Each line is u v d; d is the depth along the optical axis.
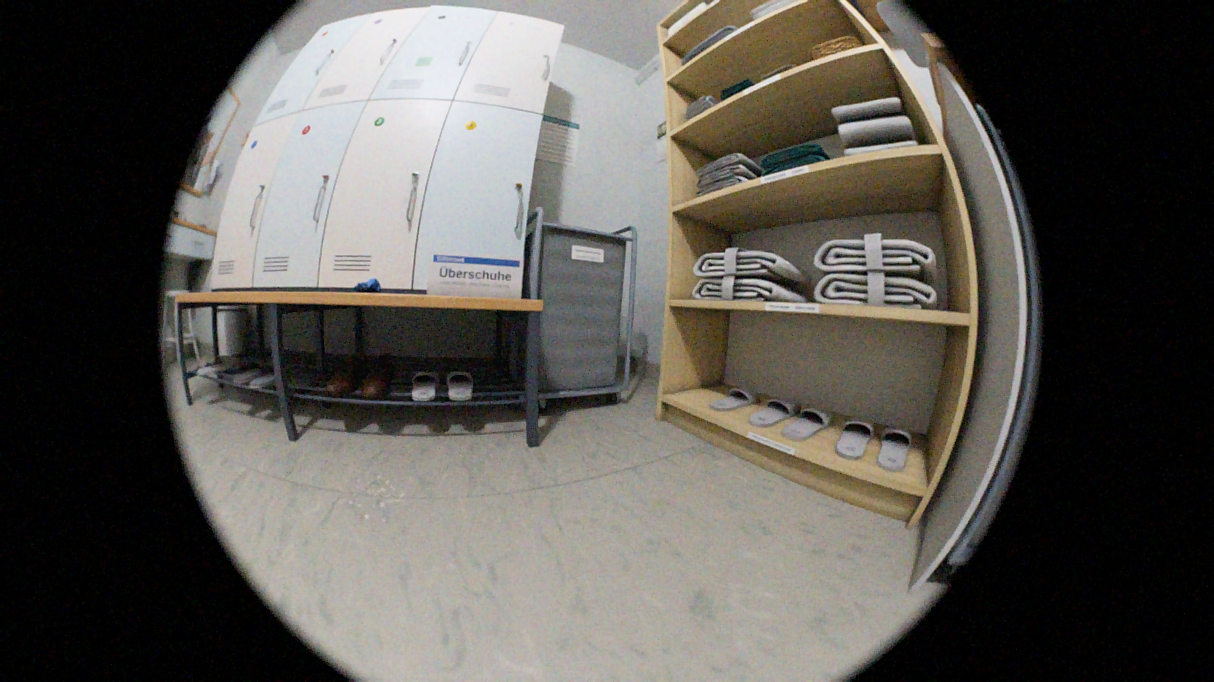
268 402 0.465
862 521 0.278
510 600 0.231
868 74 0.252
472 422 0.847
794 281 0.775
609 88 1.619
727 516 0.436
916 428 0.383
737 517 0.427
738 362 1.085
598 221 1.662
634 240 1.098
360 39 0.414
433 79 0.701
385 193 0.712
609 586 0.281
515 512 0.447
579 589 0.272
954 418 0.162
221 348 0.375
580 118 1.542
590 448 0.762
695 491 0.542
